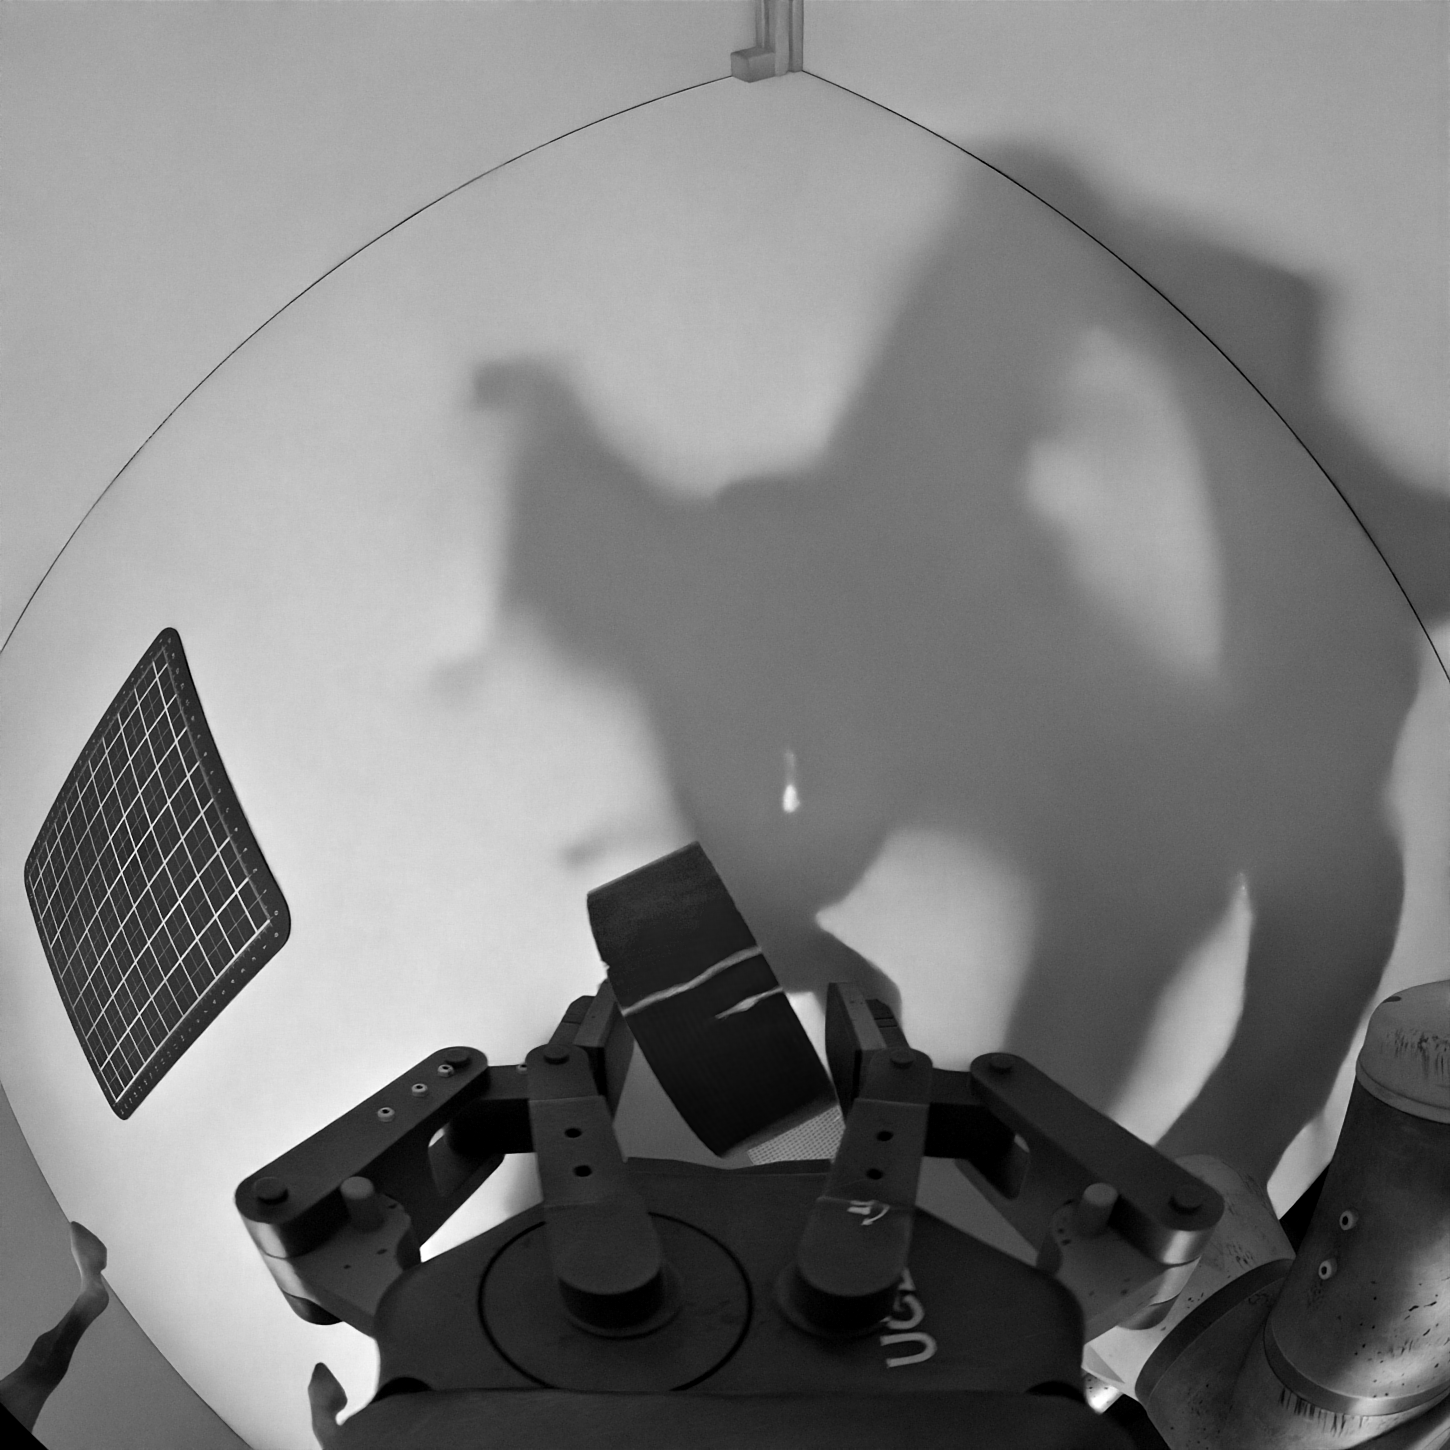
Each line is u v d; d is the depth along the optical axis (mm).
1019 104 261
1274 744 236
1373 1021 100
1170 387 278
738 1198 67
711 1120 116
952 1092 97
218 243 239
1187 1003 214
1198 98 166
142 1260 172
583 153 339
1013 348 284
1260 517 261
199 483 292
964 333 286
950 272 297
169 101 126
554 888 236
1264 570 254
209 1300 171
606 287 301
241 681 261
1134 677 246
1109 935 224
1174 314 292
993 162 320
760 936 230
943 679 248
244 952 229
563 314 298
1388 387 191
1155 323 289
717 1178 71
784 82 358
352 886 238
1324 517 260
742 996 121
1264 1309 91
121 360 242
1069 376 280
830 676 250
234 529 281
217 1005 223
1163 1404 84
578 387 285
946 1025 220
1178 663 246
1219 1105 201
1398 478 216
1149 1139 201
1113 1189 58
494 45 242
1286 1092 197
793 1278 51
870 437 273
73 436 246
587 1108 79
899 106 334
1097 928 224
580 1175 65
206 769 249
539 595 262
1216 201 211
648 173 327
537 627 259
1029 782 238
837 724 246
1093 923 225
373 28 179
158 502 293
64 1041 213
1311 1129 189
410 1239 56
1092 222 297
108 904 234
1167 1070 208
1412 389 176
